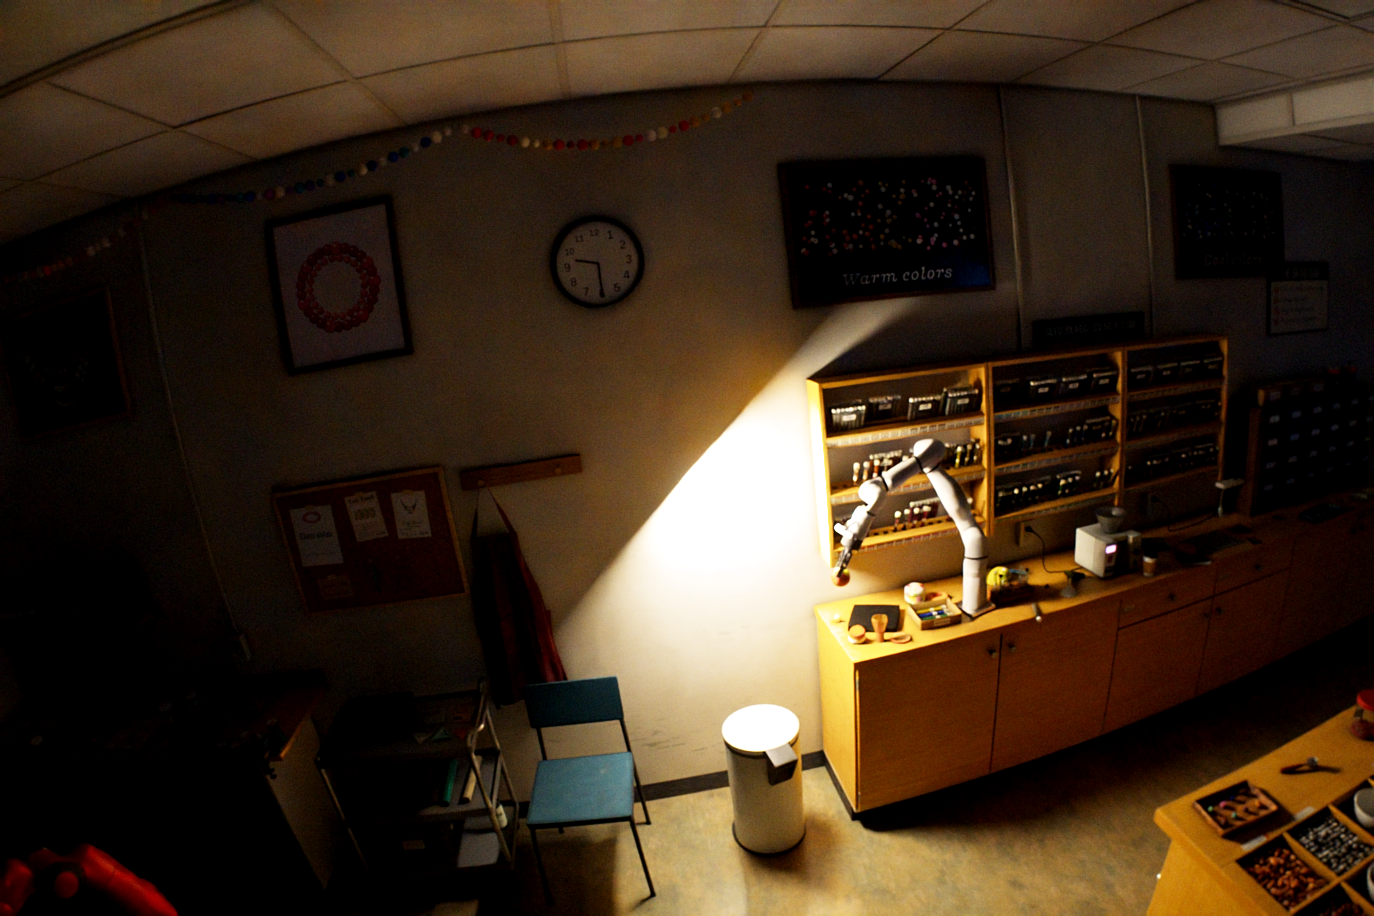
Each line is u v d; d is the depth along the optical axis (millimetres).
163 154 1776
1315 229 2930
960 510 2589
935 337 2747
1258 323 2996
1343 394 2944
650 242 2502
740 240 2546
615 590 2801
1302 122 2211
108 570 2445
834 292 2628
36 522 2336
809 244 2570
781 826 2604
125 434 2336
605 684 2718
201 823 2238
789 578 2901
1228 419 3095
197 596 2540
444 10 1366
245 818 2259
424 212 2351
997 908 2158
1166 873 1462
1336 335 3115
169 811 2206
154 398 2328
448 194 2350
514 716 2875
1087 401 2761
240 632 2606
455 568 2670
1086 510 3063
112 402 2283
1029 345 2818
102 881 1218
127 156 1674
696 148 2441
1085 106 2598
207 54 1232
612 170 2418
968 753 2692
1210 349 2932
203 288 2270
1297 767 1415
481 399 2546
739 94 2412
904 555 2959
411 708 2557
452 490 2609
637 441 2671
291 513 2517
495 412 2565
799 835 2681
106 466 2349
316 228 2283
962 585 2917
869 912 2268
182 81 1323
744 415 2708
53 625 2308
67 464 2312
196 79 1341
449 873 2489
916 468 2503
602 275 2485
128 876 1297
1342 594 2963
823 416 2598
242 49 1271
